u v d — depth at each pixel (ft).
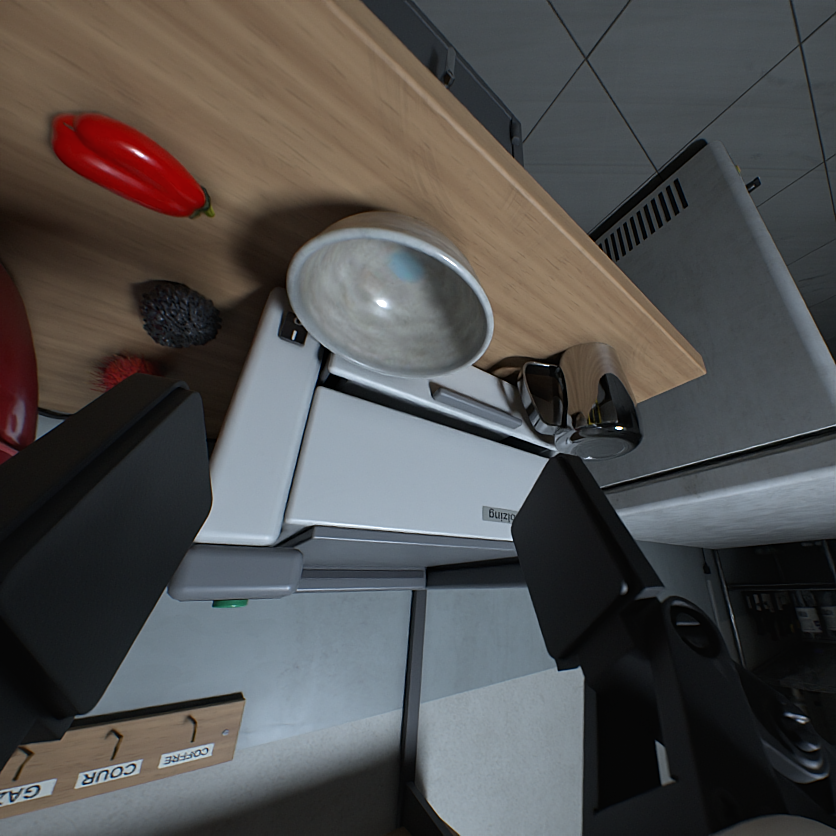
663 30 2.021
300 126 0.561
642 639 0.182
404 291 0.822
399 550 0.973
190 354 1.097
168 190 0.583
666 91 2.288
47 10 0.429
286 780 1.541
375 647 1.966
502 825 2.131
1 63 0.471
